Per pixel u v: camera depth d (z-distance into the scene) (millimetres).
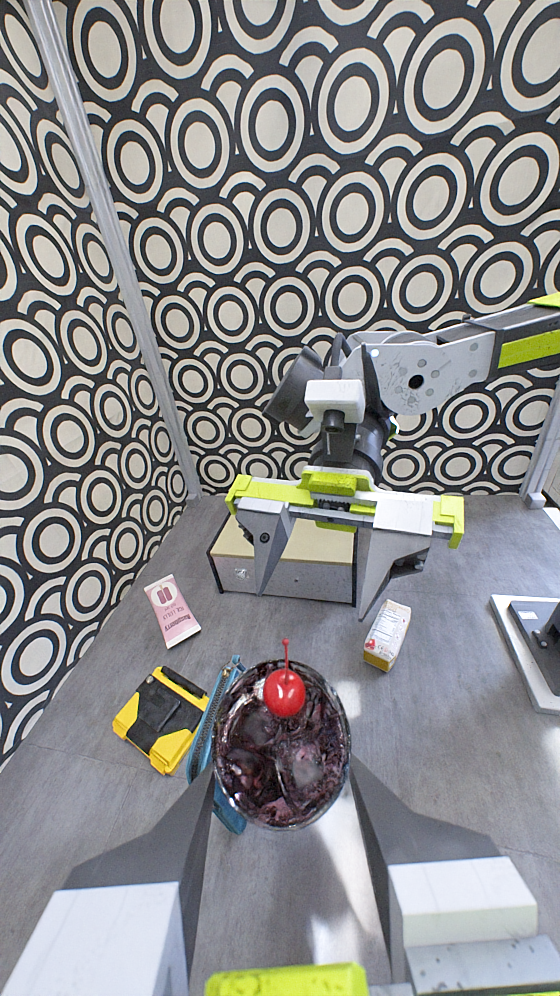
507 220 523
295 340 685
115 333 654
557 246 529
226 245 612
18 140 462
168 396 790
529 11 411
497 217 523
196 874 117
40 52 493
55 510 523
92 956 84
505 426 705
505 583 587
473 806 356
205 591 664
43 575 503
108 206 593
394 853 104
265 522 250
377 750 408
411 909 89
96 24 485
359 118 490
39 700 497
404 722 430
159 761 413
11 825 394
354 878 325
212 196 575
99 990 78
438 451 765
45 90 502
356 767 147
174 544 804
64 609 540
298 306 648
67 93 513
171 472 858
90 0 473
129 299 678
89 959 83
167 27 474
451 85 456
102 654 574
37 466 493
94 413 601
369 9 433
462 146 487
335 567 544
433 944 89
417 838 108
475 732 411
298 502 267
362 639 534
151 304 697
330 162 523
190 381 781
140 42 488
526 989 81
